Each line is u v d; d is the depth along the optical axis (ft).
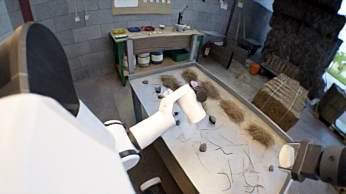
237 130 2.347
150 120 1.178
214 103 2.896
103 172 0.173
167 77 3.233
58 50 0.424
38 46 0.289
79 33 5.579
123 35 5.459
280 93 3.221
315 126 6.096
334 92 5.425
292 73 8.192
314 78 7.842
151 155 4.323
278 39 9.824
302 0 7.800
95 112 5.435
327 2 5.196
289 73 8.442
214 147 2.030
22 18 3.291
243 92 8.053
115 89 6.850
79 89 6.484
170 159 3.613
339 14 4.998
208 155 1.910
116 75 7.918
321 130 5.820
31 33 0.256
